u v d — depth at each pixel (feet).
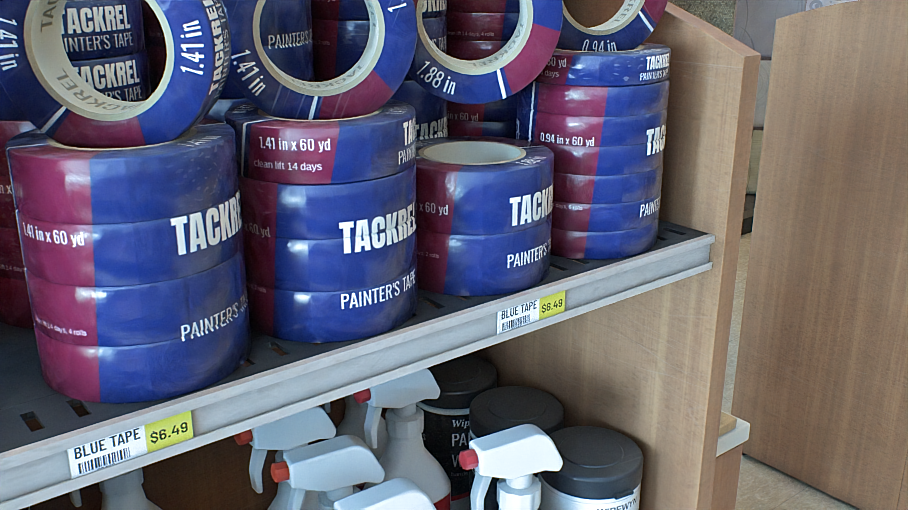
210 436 1.777
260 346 1.955
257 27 1.870
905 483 6.381
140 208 1.603
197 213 1.673
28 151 1.614
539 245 2.272
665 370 2.958
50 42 1.712
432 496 3.151
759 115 13.174
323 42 2.397
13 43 1.646
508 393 3.384
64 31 1.857
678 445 2.980
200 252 1.696
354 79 1.950
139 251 1.625
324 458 2.535
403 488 2.372
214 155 1.685
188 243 1.671
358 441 2.610
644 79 2.352
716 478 3.605
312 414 2.805
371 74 1.956
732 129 2.573
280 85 1.918
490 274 2.212
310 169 1.843
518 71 2.181
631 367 3.076
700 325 2.807
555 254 2.509
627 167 2.412
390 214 1.949
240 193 1.937
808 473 6.994
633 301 3.007
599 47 2.465
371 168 1.884
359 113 1.977
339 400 3.696
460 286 2.221
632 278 2.515
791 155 6.555
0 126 1.887
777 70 6.505
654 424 3.046
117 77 1.961
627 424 3.147
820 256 6.538
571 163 2.409
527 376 3.526
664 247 2.585
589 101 2.344
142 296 1.652
